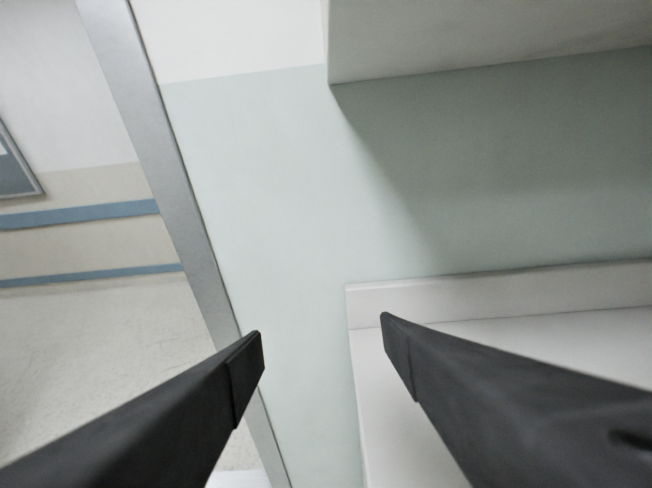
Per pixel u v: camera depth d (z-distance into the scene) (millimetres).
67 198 2184
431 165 320
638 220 352
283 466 632
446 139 306
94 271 2490
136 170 2081
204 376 66
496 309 394
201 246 362
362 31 159
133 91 278
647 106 291
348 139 306
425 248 371
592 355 320
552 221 353
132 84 276
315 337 449
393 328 92
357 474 662
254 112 293
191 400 58
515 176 326
